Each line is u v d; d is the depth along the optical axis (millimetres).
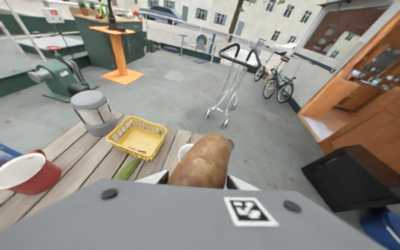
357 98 2979
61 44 2195
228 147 127
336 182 1024
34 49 1988
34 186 253
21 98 1262
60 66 1254
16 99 1237
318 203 1087
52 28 2940
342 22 2436
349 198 936
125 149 360
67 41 2373
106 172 346
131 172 347
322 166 1135
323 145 1706
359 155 971
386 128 1118
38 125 1076
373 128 1217
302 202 50
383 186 775
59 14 1458
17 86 1310
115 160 379
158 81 2215
